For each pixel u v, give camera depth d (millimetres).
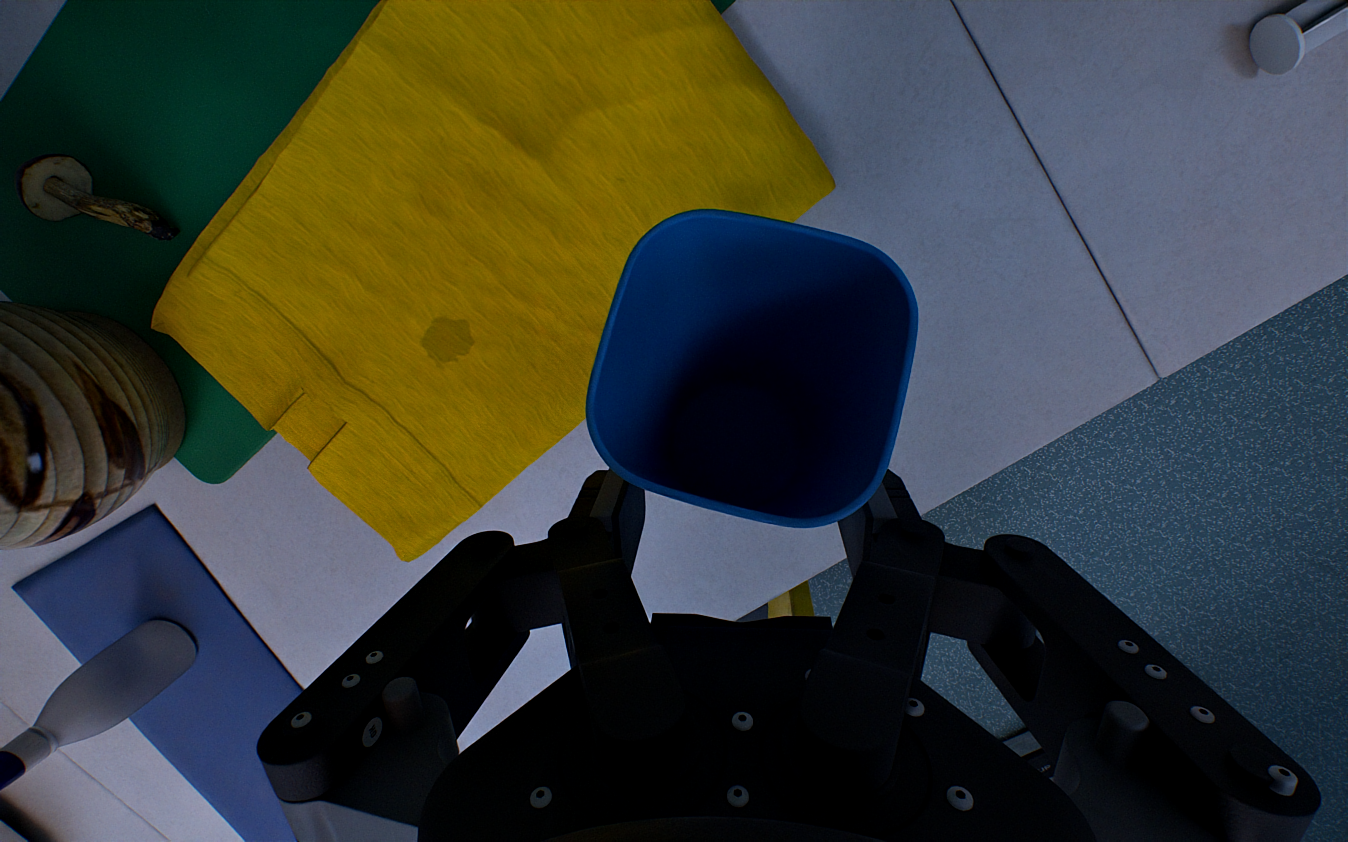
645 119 300
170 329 364
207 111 330
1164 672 91
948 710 89
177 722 482
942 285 324
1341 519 1244
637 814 77
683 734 81
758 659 99
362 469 390
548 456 379
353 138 318
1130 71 285
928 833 73
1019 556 118
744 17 293
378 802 87
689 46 282
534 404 359
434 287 336
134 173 344
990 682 1452
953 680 1460
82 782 522
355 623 437
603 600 105
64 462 312
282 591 434
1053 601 107
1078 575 112
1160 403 1204
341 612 435
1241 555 1289
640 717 79
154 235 344
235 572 433
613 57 291
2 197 357
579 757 85
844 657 88
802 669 97
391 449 380
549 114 304
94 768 515
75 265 366
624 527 149
